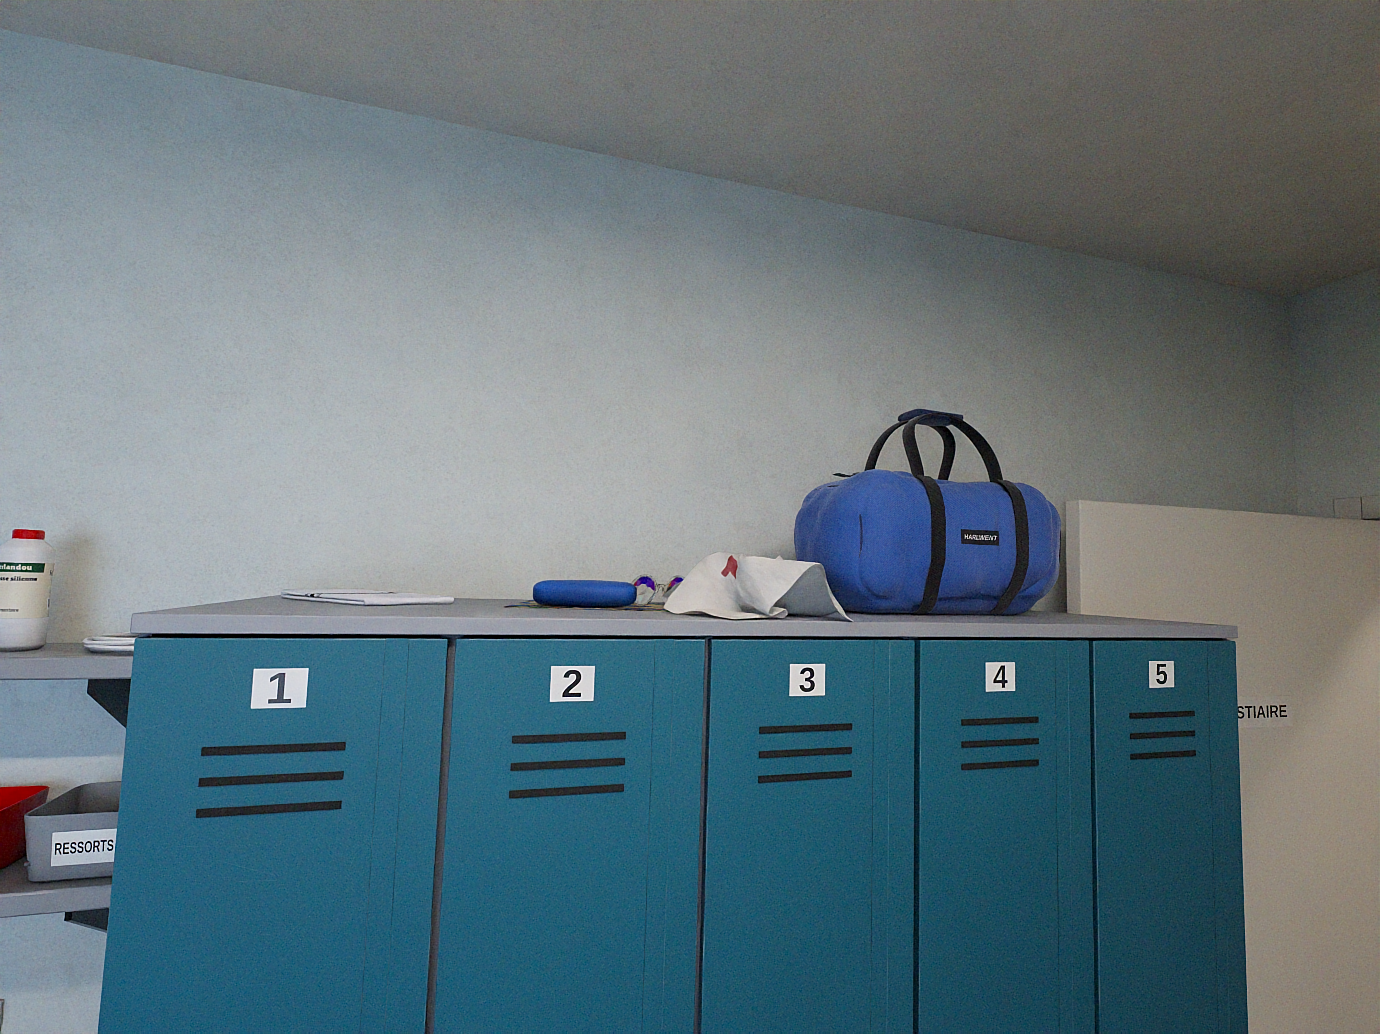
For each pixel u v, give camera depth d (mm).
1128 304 1748
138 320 1116
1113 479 1695
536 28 1054
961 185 1435
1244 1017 1038
